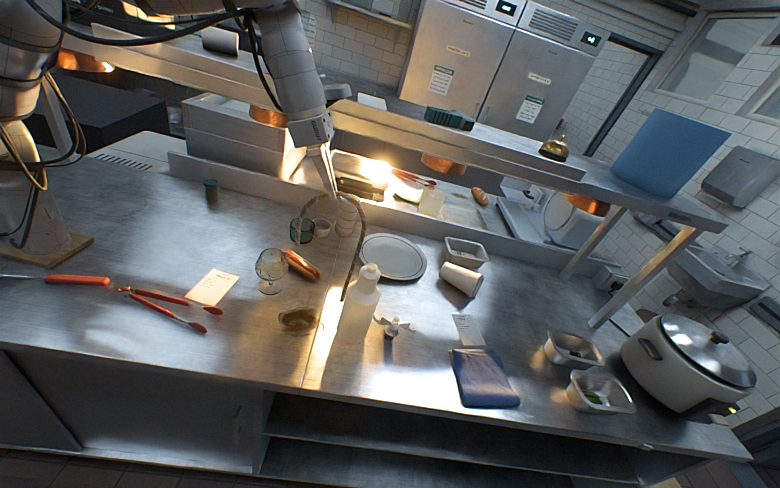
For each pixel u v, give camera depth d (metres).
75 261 0.789
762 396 1.821
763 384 1.829
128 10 0.665
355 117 0.674
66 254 0.784
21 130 0.629
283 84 0.468
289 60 0.450
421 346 0.874
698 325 0.953
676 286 2.426
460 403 0.769
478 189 1.872
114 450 1.068
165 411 0.883
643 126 0.897
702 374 0.829
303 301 0.886
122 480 1.131
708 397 0.840
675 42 2.952
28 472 1.084
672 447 0.842
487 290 1.164
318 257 1.052
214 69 0.633
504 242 1.352
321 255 1.065
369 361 0.792
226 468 1.112
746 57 2.329
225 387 0.796
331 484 1.170
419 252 1.209
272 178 1.192
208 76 0.631
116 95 1.832
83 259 0.800
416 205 1.562
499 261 1.353
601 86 3.818
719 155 2.349
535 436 1.161
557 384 0.900
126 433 0.979
